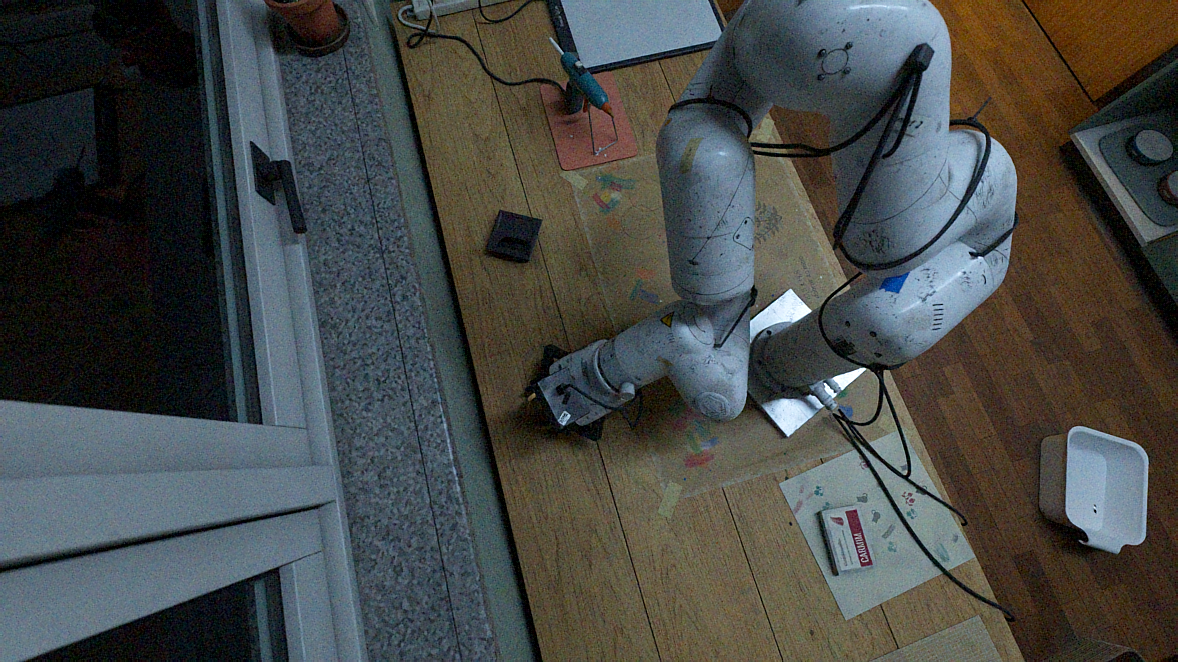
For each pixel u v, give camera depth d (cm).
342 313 47.5
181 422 29.2
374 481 43.3
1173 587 136.6
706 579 68.7
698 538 70.1
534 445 73.6
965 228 41.9
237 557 30.6
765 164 86.9
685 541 70.0
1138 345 155.7
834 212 168.1
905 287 46.3
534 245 80.0
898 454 73.4
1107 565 138.1
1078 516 141.3
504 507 78.0
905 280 46.7
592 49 92.6
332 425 44.3
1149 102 159.4
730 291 45.4
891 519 70.9
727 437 73.9
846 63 30.7
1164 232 156.4
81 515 20.5
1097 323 157.6
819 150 38.4
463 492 44.0
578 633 66.8
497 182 85.8
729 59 43.0
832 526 69.2
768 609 67.7
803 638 66.7
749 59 36.3
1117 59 170.1
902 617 67.5
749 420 74.6
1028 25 190.8
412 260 49.4
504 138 88.2
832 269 81.6
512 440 73.7
